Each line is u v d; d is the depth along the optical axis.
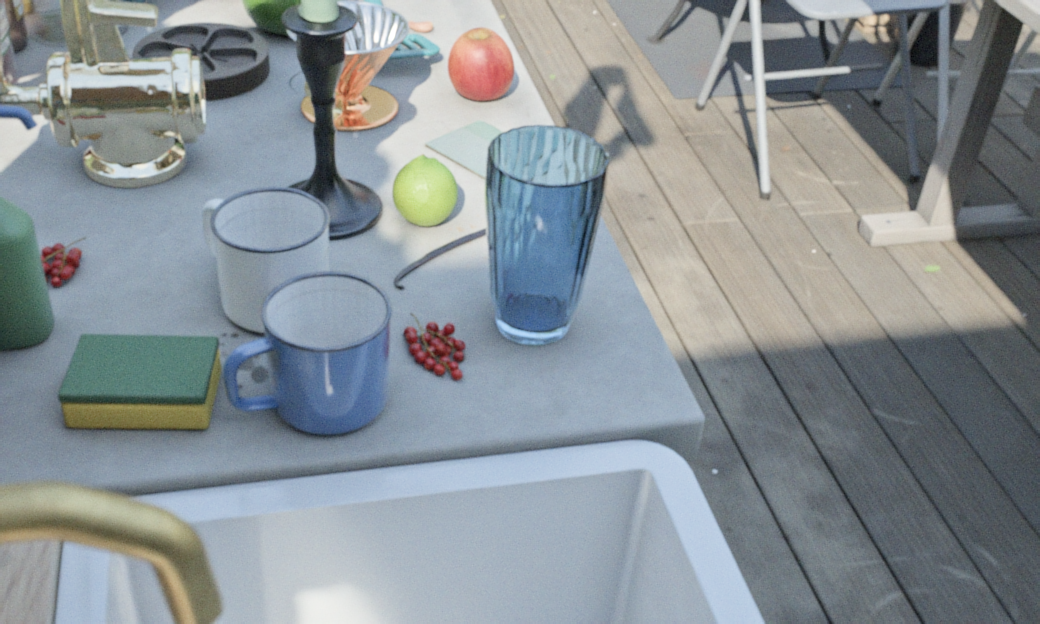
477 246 0.991
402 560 0.810
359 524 0.780
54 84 0.979
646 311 0.933
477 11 1.378
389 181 1.066
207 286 0.926
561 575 0.857
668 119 3.107
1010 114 3.245
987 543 1.972
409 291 0.936
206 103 1.163
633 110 3.136
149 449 0.780
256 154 1.090
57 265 0.924
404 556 0.808
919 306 2.500
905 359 2.365
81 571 0.709
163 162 1.041
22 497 0.372
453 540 0.809
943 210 2.651
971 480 2.090
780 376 2.289
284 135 1.121
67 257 0.920
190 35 1.244
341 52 0.924
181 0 1.355
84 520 0.377
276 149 1.100
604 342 0.898
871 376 2.305
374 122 1.142
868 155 3.013
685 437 0.843
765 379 2.279
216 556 0.769
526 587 0.856
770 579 1.883
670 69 3.336
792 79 3.330
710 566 0.741
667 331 2.381
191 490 0.771
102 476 0.758
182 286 0.924
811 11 2.580
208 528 0.753
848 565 1.915
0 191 1.016
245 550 0.771
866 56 3.482
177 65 1.000
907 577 1.903
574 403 0.841
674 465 0.811
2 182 1.028
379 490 0.776
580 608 0.884
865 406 2.233
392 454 0.792
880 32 3.642
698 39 3.509
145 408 0.781
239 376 0.843
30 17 1.296
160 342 0.819
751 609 0.716
